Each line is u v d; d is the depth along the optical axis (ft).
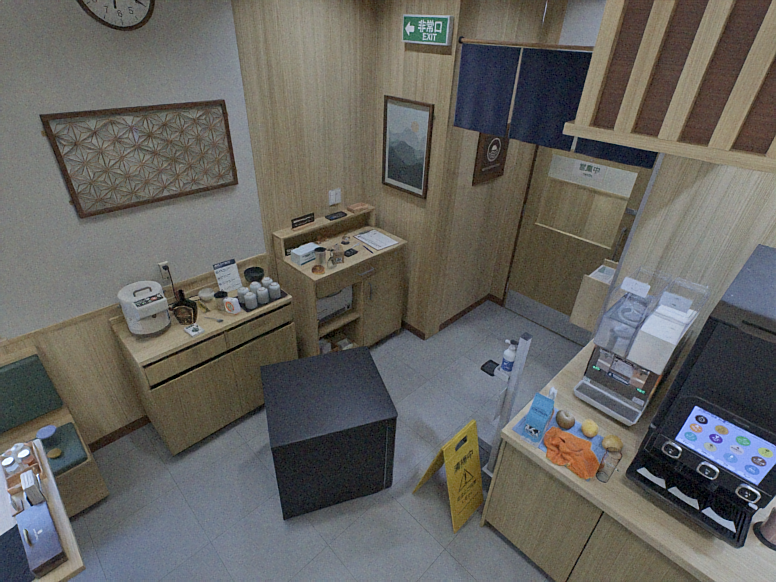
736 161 3.419
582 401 6.998
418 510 8.187
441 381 11.116
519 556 7.554
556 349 12.364
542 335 12.898
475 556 7.527
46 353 7.656
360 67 9.820
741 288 4.766
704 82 3.459
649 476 5.458
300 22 8.425
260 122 8.674
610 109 4.001
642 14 3.589
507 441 6.438
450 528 7.921
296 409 7.422
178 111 7.514
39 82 6.159
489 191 11.637
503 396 7.717
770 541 5.148
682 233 6.794
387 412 7.428
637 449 6.246
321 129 9.757
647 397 6.323
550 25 10.094
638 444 6.320
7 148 6.206
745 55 3.241
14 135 6.202
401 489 8.538
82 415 8.579
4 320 7.025
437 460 7.670
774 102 3.219
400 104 9.942
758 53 3.124
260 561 7.353
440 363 11.698
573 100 7.376
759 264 5.265
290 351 9.877
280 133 9.082
